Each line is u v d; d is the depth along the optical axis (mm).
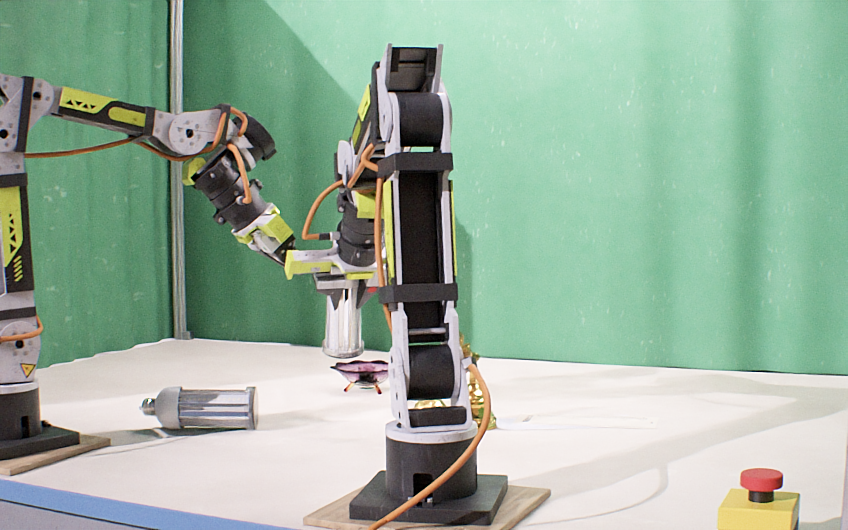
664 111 2050
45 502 1284
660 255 2075
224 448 1489
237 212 1550
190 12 2432
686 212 2053
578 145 2120
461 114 2206
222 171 1526
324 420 1664
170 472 1363
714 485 1286
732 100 1993
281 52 2355
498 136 2177
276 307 2412
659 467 1375
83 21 2160
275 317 2415
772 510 996
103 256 2275
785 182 1980
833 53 1919
